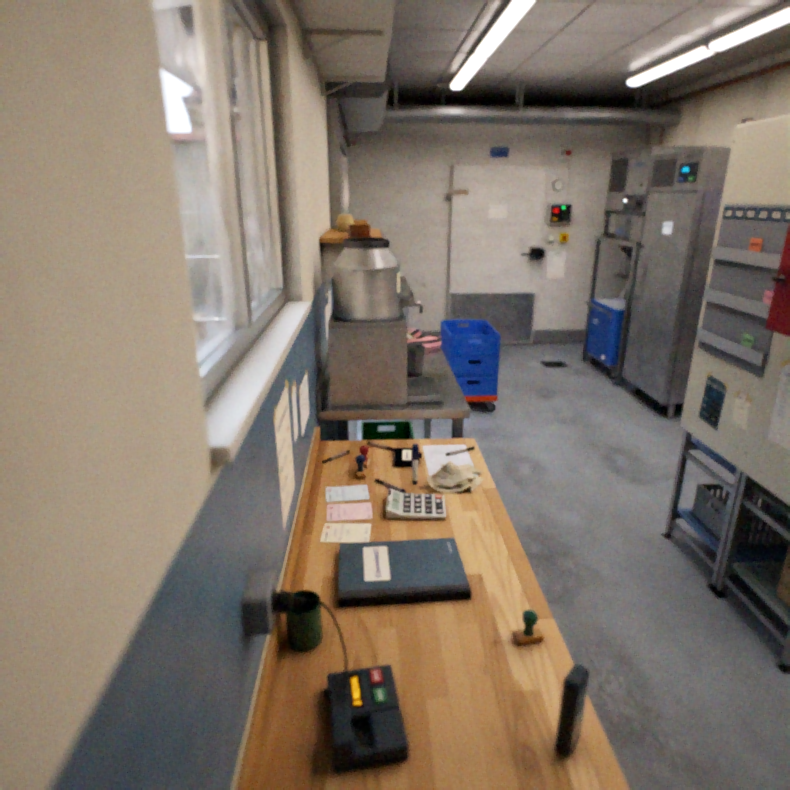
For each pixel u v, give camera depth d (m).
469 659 1.103
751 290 2.179
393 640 1.149
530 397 4.936
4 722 0.317
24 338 0.342
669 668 2.092
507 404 4.766
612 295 6.662
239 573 0.876
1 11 0.325
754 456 2.185
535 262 6.396
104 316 0.445
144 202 0.528
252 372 1.039
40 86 0.363
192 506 0.654
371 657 1.107
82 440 0.408
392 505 1.597
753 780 1.690
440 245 6.351
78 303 0.405
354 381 2.175
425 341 3.064
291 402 1.477
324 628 1.181
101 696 0.430
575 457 3.794
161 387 0.563
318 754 0.913
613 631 2.270
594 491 3.355
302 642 1.109
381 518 1.587
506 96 6.061
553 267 6.505
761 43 3.965
